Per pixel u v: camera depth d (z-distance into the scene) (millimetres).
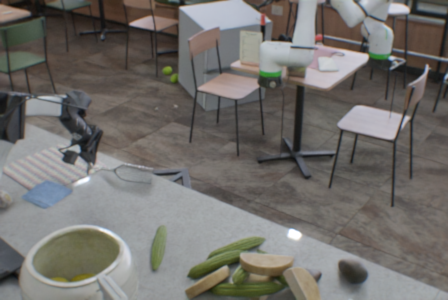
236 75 4371
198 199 1865
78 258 1377
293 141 4055
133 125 4650
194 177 3927
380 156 4168
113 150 4277
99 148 4307
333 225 3428
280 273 1414
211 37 4251
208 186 3824
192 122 4291
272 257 1448
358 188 3789
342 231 3375
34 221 1763
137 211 1807
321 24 5974
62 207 1829
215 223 1747
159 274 1544
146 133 4522
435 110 4866
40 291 1152
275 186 3818
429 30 5330
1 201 1802
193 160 4135
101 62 5978
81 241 1358
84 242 1361
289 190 3773
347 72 3570
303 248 1638
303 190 3772
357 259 1593
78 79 5556
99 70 5770
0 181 1972
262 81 3370
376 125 3592
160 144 4357
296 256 1606
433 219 3475
